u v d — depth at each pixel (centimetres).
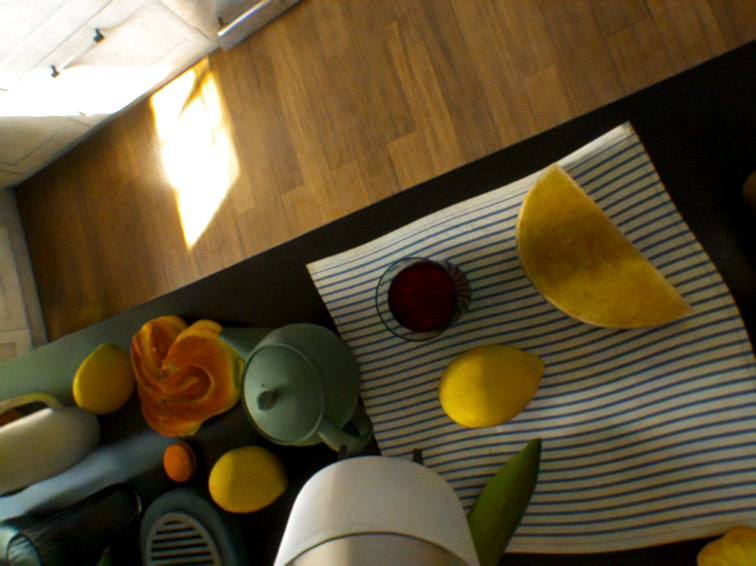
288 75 143.4
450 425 31.0
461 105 120.3
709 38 97.8
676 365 25.5
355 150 133.7
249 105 150.1
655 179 25.7
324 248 35.1
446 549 9.9
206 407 35.6
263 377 28.7
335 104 136.3
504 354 25.5
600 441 27.2
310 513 12.6
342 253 34.3
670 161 25.5
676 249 25.4
